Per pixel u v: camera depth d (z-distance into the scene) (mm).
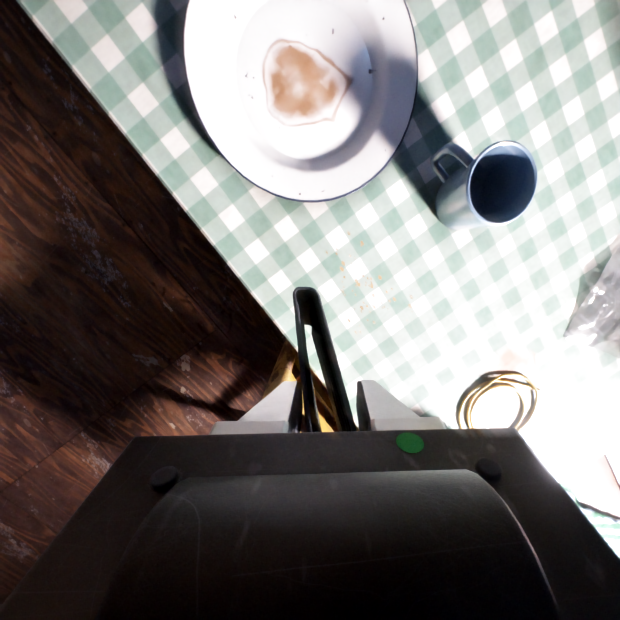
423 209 408
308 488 52
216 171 369
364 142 365
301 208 392
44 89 898
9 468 1242
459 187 332
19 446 1218
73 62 325
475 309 460
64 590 53
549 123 393
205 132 356
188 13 308
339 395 137
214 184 373
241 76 341
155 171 363
